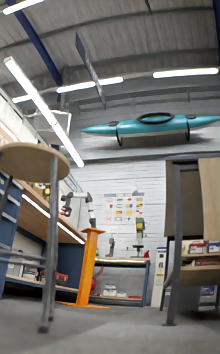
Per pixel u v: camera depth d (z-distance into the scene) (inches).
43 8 205.40
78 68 257.45
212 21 142.93
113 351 17.30
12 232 73.43
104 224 193.18
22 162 40.30
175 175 45.88
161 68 220.22
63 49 244.57
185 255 124.05
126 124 193.13
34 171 42.36
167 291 130.49
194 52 181.11
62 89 214.88
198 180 50.78
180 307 84.11
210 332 21.63
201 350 13.71
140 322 41.73
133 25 191.30
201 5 135.35
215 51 166.16
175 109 195.63
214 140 162.42
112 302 162.05
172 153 177.35
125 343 20.76
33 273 86.79
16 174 44.90
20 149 36.71
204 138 168.92
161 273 135.24
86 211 206.96
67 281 131.94
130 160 203.25
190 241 138.70
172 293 36.74
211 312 56.90
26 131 140.62
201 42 169.36
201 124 155.63
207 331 22.83
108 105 239.71
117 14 186.04
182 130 165.37
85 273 102.90
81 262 132.71
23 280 77.55
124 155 201.36
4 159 40.59
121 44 216.61
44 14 211.04
